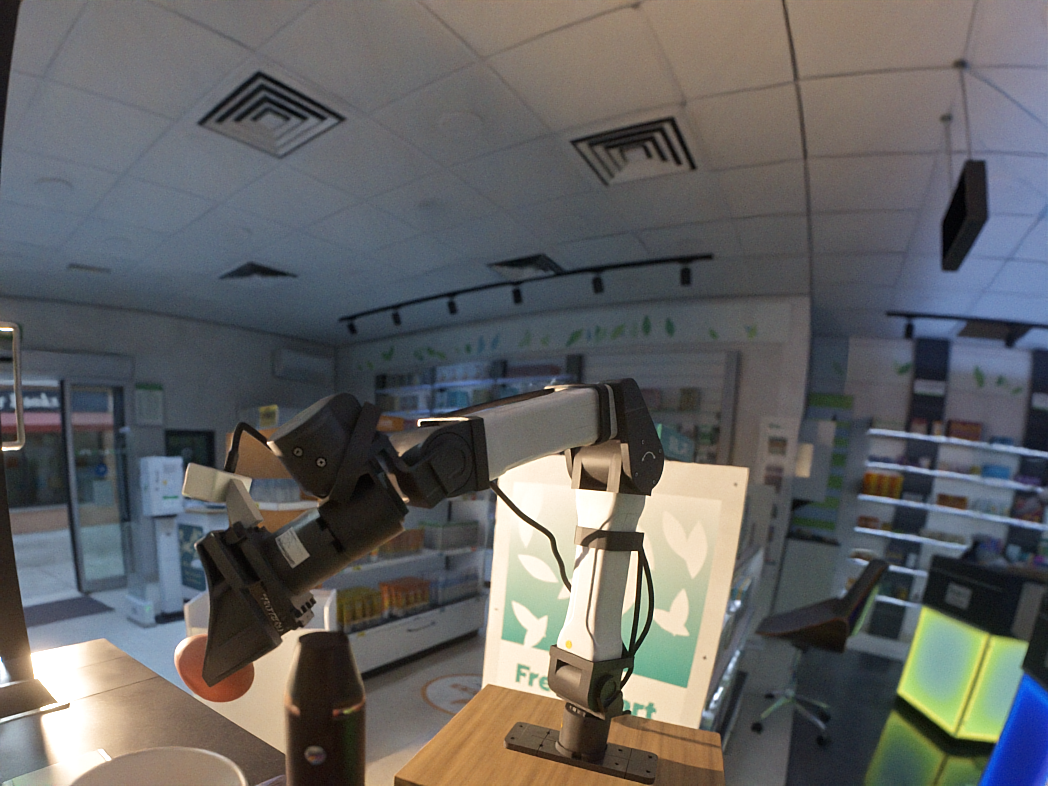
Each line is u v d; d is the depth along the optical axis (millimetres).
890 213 1813
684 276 3021
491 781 605
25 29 1092
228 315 5028
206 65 1461
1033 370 2686
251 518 410
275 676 1938
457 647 3599
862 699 2742
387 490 402
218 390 5531
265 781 445
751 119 1496
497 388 5084
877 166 1508
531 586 1448
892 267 2345
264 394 5985
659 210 2446
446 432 393
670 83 1414
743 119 1511
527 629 1486
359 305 4792
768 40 1060
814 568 3658
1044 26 502
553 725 744
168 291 4155
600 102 1616
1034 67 661
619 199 2405
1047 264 1599
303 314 5090
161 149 2015
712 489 1069
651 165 2004
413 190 2542
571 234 2944
